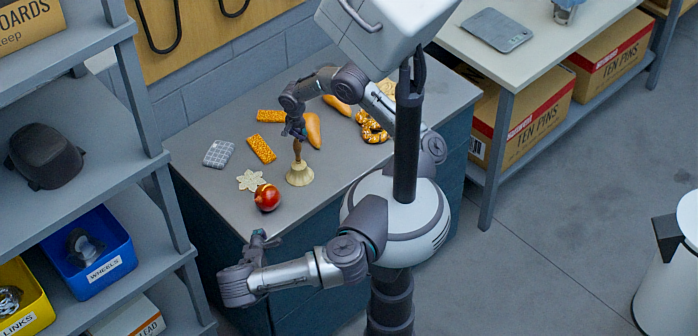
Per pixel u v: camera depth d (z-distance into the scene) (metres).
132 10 2.004
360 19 1.273
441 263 3.096
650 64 3.849
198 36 2.226
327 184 2.253
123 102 2.184
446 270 3.073
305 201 2.211
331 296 2.613
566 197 3.322
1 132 1.821
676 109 3.696
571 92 3.214
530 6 2.872
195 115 2.427
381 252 1.666
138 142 1.793
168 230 2.092
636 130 3.597
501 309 2.944
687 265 2.482
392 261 1.695
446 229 1.733
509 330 2.880
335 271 1.606
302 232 2.247
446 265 3.089
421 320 2.917
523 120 2.985
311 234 2.289
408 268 1.891
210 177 2.275
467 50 2.694
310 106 2.477
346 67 1.818
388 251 1.680
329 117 2.442
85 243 1.985
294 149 2.177
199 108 2.422
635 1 2.904
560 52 2.687
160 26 2.104
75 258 2.018
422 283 3.032
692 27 4.150
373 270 1.853
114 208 2.145
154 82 2.227
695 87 3.807
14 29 1.403
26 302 1.923
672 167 3.434
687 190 3.338
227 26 2.285
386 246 1.677
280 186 2.250
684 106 3.710
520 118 2.988
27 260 2.020
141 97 1.629
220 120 2.438
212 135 2.393
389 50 1.308
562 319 2.907
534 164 3.455
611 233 3.184
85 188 1.696
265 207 2.149
